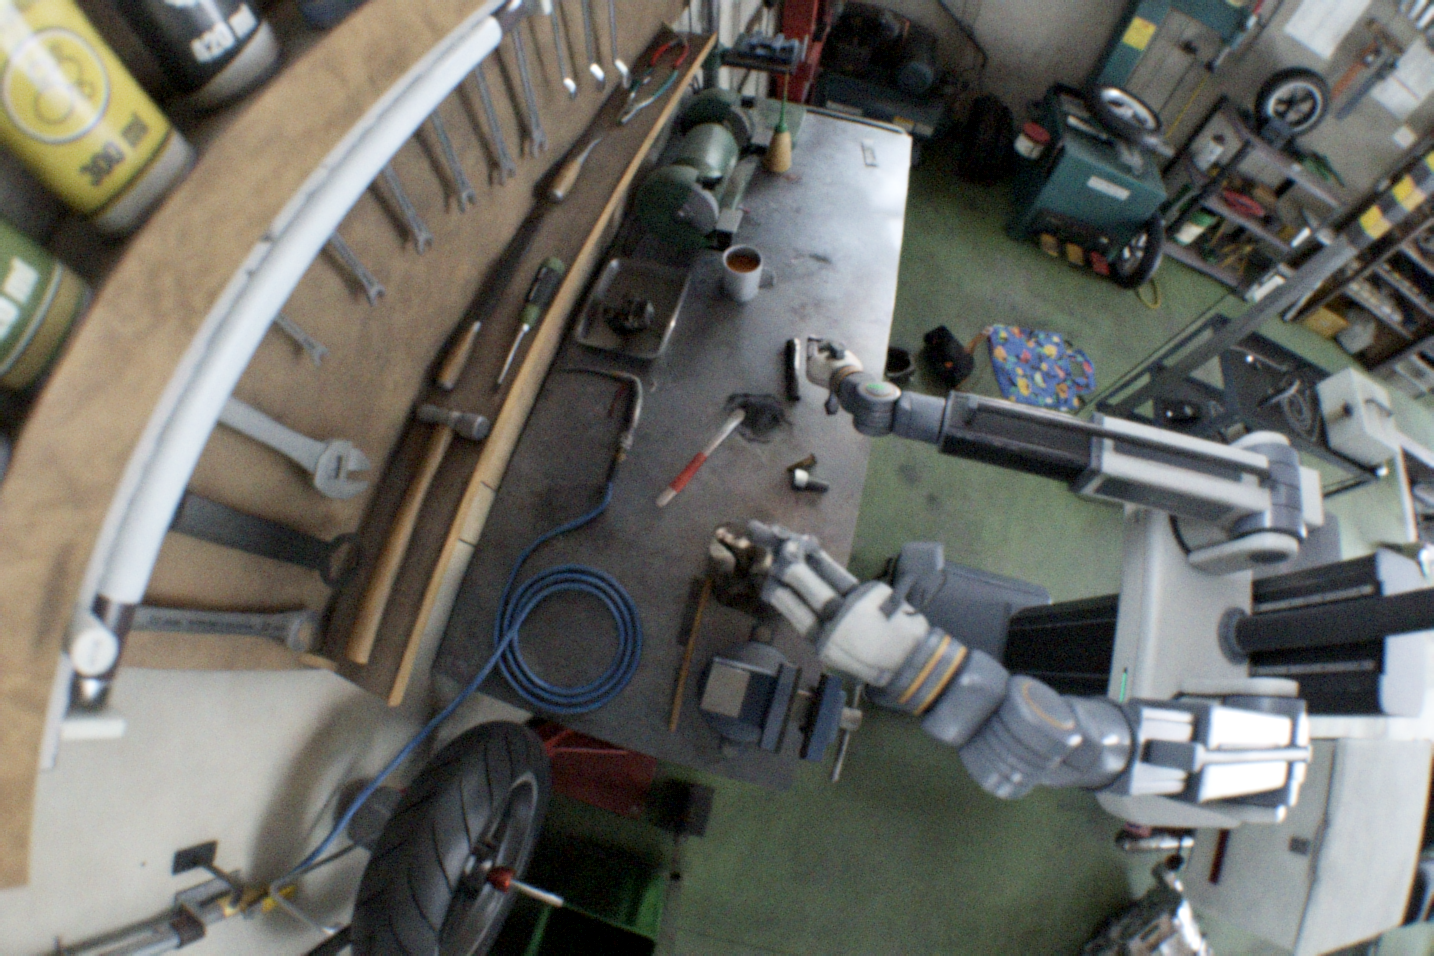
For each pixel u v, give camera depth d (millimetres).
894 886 1303
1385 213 508
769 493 909
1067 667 1009
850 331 1028
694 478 920
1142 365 1976
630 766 1458
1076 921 1192
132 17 122
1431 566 1386
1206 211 2024
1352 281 1651
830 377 789
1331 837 422
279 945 426
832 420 957
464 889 552
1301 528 431
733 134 1083
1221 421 1077
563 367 1004
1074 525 1721
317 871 522
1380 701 311
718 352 1011
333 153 222
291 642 425
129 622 170
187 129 188
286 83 156
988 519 1739
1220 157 1858
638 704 783
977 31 1906
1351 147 1347
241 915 370
